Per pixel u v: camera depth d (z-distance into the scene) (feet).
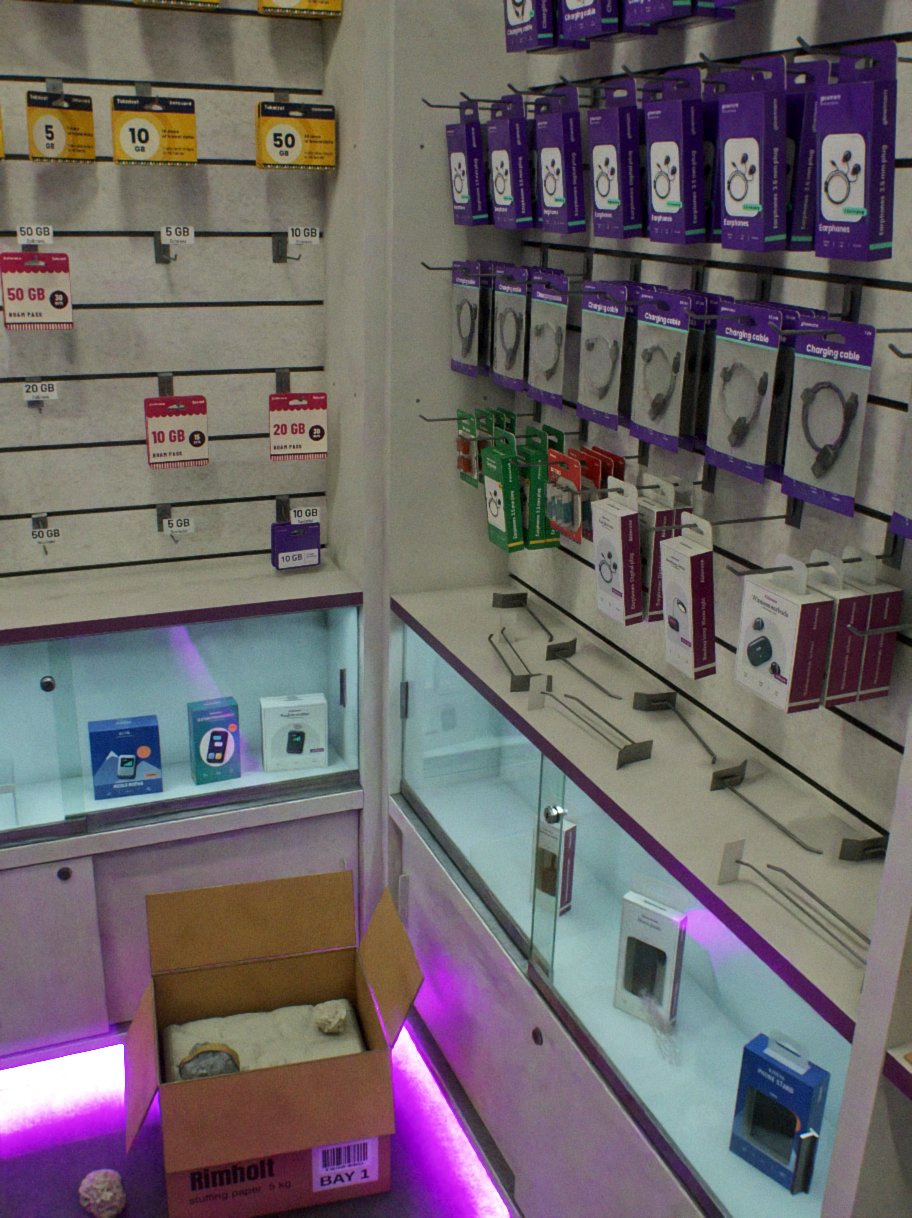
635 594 4.780
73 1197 6.265
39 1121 6.779
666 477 4.898
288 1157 6.119
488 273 5.803
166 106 5.827
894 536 3.905
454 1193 6.378
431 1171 6.521
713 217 4.100
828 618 3.717
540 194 5.307
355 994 6.987
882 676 3.888
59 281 5.880
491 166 5.408
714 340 4.229
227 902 6.669
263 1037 6.566
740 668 3.987
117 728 6.761
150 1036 6.185
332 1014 6.566
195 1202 6.056
